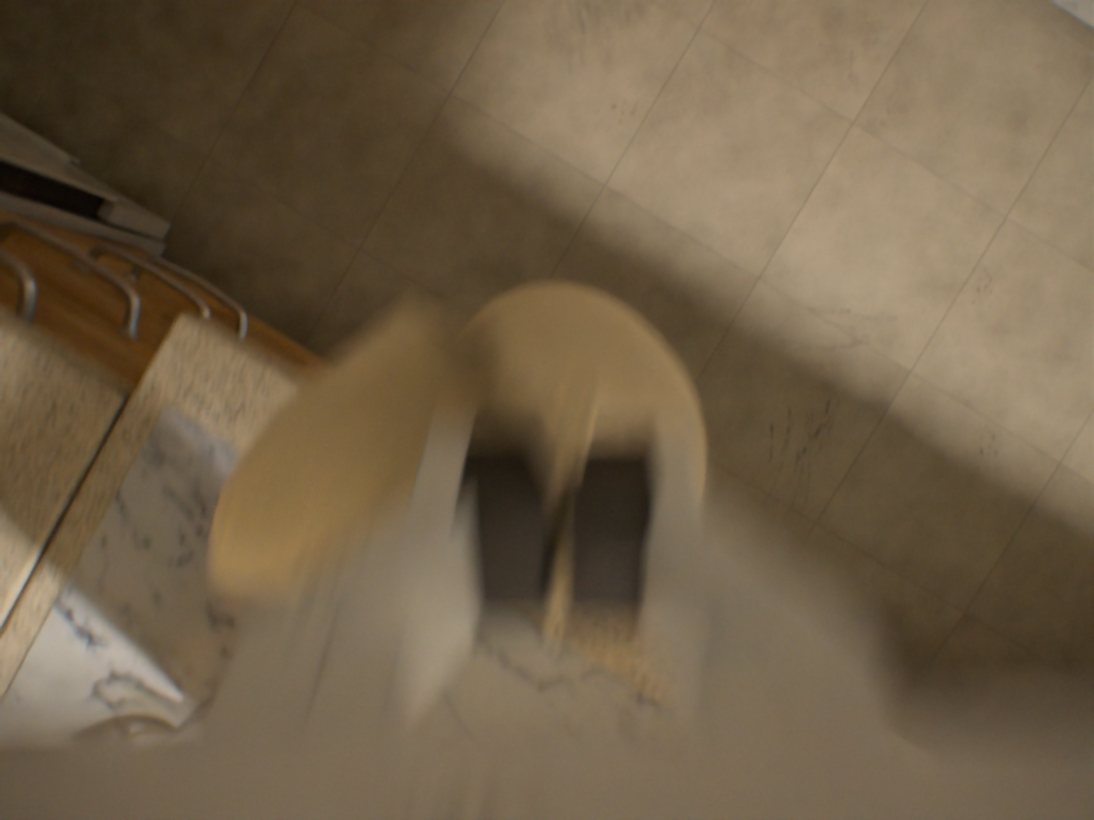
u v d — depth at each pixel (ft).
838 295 4.605
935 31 4.515
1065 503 4.645
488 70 4.572
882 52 4.527
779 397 4.643
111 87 4.616
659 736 0.171
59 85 4.620
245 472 0.419
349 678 0.212
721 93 4.556
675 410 0.614
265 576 0.454
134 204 4.404
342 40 4.578
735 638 0.223
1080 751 0.167
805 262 4.598
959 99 4.533
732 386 4.644
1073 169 4.542
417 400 0.411
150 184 4.642
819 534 4.681
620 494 0.283
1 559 1.706
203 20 4.586
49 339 1.761
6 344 1.681
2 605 1.712
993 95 4.528
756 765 0.164
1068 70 4.513
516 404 0.306
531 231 4.617
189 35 4.592
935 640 4.703
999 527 4.660
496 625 0.308
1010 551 4.666
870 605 4.698
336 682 0.211
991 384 4.616
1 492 1.698
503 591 0.299
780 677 0.212
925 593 4.689
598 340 0.675
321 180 4.623
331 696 0.208
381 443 0.398
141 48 4.600
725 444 4.663
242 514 0.426
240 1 4.576
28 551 1.704
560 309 0.962
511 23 4.556
